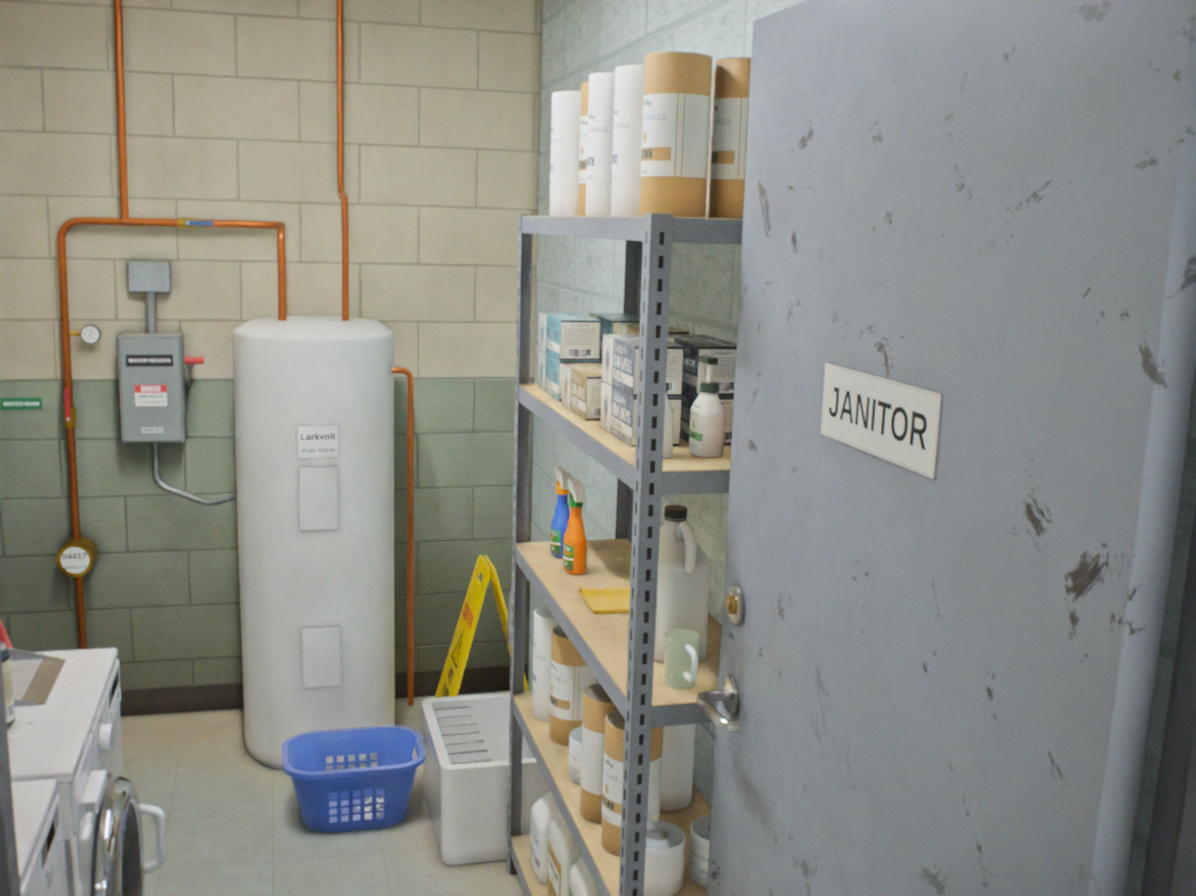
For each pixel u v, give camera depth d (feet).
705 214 6.842
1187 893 3.385
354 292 13.441
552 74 12.970
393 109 13.165
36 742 6.732
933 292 4.440
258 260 13.103
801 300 5.573
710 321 8.377
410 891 10.298
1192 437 3.928
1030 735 3.901
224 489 13.486
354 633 12.345
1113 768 3.543
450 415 14.002
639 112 7.155
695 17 8.539
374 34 12.958
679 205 6.670
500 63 13.369
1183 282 3.272
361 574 12.292
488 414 14.119
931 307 4.456
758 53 6.000
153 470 13.071
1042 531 3.823
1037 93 3.794
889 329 4.770
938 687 4.457
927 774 4.542
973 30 4.136
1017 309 3.931
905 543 4.680
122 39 12.151
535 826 9.934
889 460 4.779
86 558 12.886
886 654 4.844
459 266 13.692
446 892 10.303
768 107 5.895
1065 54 3.650
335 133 13.054
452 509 14.229
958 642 4.319
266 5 12.615
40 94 12.210
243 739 13.196
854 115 5.016
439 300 13.708
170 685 13.753
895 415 4.722
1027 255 3.870
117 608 13.428
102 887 6.939
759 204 6.034
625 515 10.370
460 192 13.533
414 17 13.032
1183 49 3.163
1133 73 3.357
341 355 11.727
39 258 12.513
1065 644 3.717
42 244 12.494
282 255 12.120
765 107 5.931
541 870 9.871
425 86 13.206
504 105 13.471
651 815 7.716
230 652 13.863
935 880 4.493
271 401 11.730
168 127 12.597
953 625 4.350
